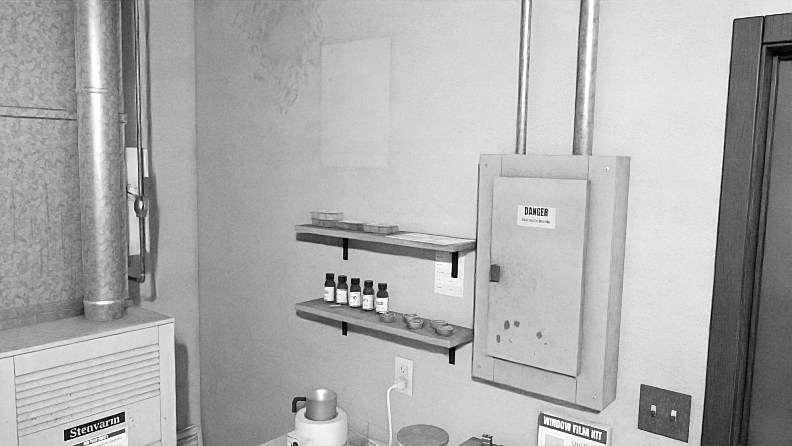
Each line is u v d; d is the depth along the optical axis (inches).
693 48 54.80
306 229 79.29
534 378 62.87
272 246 92.93
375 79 77.99
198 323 106.71
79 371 63.05
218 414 105.08
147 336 68.34
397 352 79.02
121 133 73.22
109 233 68.09
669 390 58.14
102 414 65.15
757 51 51.23
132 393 67.56
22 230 65.75
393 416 80.25
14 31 63.54
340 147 82.65
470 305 71.56
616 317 59.59
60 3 66.66
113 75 67.22
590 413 63.35
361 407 83.75
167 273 101.41
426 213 74.54
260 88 92.01
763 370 57.16
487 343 64.96
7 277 65.08
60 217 68.55
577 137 59.46
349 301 80.26
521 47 63.01
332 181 84.05
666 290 57.77
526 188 60.84
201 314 106.05
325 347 87.31
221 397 104.15
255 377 97.90
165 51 97.82
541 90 64.12
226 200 99.24
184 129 101.53
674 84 56.01
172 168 100.49
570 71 62.03
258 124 92.90
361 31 78.86
